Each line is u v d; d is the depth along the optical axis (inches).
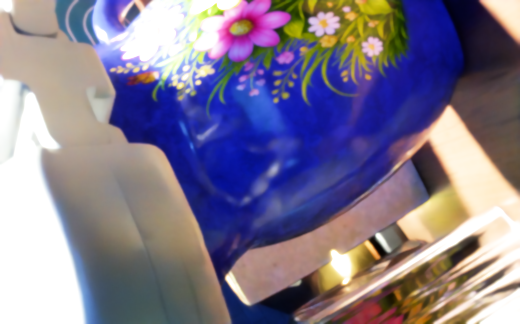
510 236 19.66
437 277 19.56
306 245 23.31
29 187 9.85
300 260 23.32
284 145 16.12
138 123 16.04
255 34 16.12
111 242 9.44
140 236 9.59
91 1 33.35
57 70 11.31
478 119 18.63
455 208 22.67
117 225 9.59
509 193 19.25
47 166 9.91
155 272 9.40
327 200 16.86
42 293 9.34
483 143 19.05
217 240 16.28
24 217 9.76
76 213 9.57
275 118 16.03
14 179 10.05
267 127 16.03
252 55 16.04
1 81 10.92
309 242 23.31
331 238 23.41
